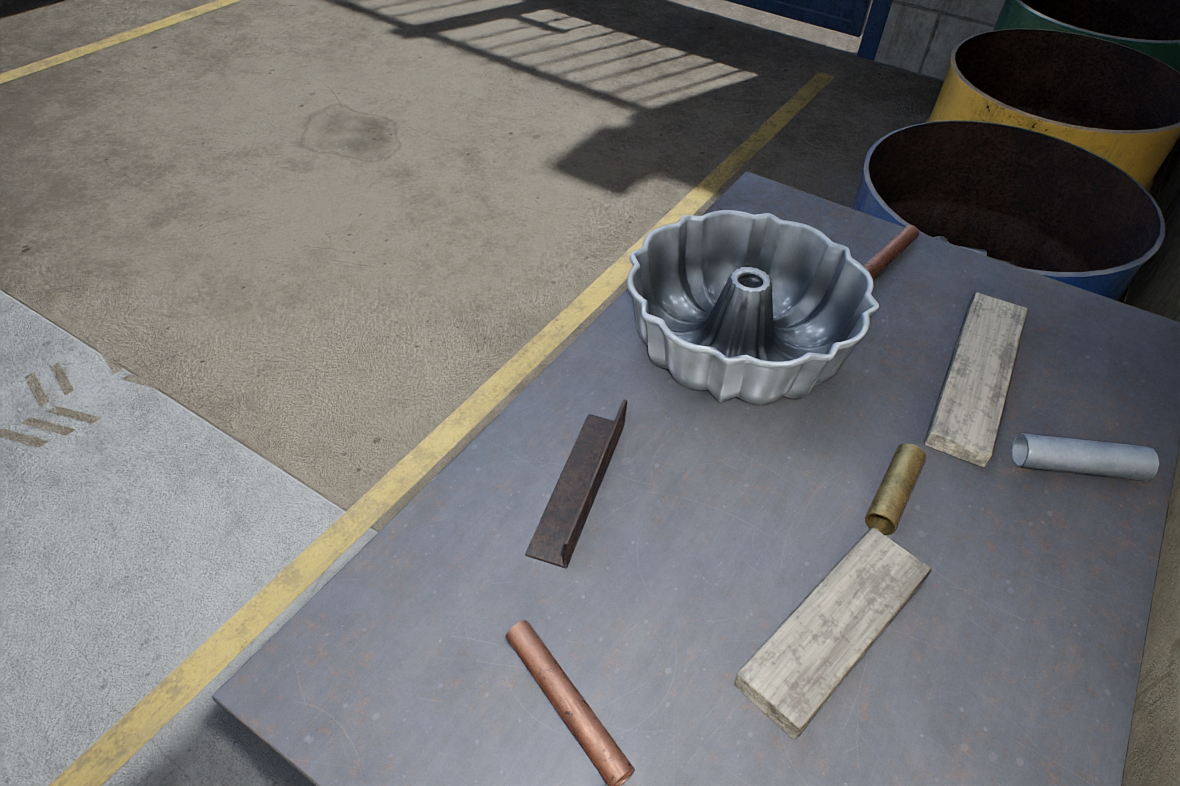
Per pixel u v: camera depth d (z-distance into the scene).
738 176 2.343
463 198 2.200
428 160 2.328
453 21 3.012
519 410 0.832
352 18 2.984
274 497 1.486
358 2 3.088
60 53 2.666
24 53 2.651
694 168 2.364
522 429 0.814
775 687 0.616
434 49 2.839
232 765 1.163
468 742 0.599
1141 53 1.675
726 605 0.686
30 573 1.361
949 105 1.622
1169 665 0.804
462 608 0.673
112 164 2.231
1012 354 0.894
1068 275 1.139
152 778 1.148
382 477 1.528
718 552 0.723
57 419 1.594
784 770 0.595
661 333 0.811
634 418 0.831
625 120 2.547
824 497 0.771
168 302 1.847
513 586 0.690
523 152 2.380
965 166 1.506
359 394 1.675
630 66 2.818
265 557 1.398
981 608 0.696
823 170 2.386
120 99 2.480
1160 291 1.676
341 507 1.479
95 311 1.815
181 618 1.315
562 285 1.957
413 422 1.627
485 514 0.740
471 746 0.597
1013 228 1.543
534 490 0.761
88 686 1.234
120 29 2.814
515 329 1.837
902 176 1.505
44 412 1.605
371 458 1.559
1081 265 1.452
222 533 1.428
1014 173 1.484
